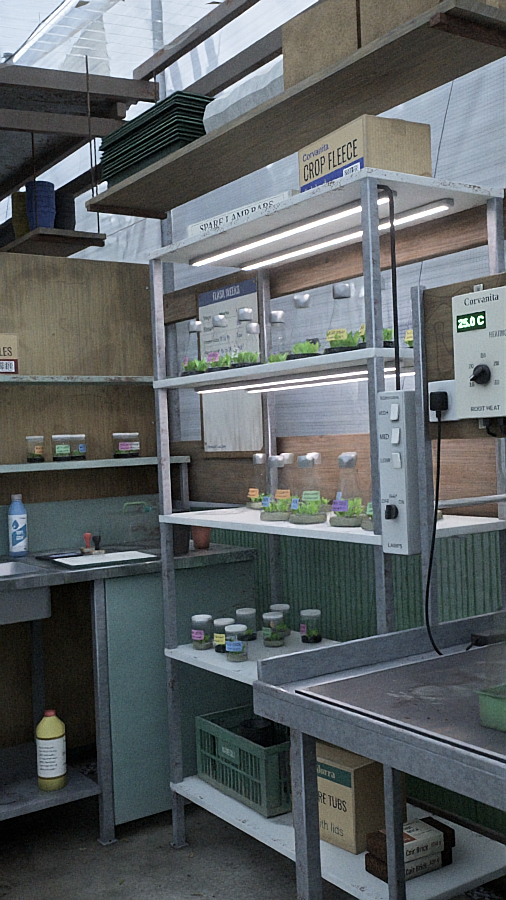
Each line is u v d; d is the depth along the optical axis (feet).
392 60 7.320
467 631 6.851
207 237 8.699
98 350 12.226
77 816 10.613
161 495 9.652
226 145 9.244
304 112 8.399
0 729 11.442
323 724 5.254
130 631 10.027
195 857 9.447
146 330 12.623
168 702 9.710
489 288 6.081
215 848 9.633
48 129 12.257
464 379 6.089
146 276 12.634
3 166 15.429
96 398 12.201
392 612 6.950
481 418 6.166
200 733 9.686
